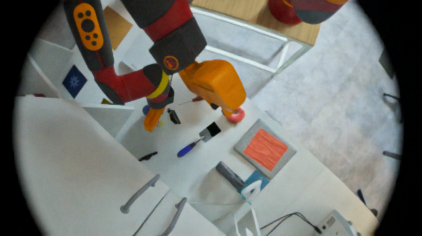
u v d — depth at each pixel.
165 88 0.556
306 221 0.804
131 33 0.855
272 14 0.758
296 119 1.505
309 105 1.481
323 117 1.475
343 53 1.402
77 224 0.225
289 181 0.832
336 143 1.480
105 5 0.858
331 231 0.731
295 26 0.755
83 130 0.414
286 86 1.490
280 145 0.809
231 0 0.777
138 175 0.432
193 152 0.874
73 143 0.352
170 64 0.257
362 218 0.802
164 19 0.234
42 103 0.367
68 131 0.369
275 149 0.814
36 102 0.352
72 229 0.213
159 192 0.435
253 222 0.752
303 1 0.425
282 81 1.490
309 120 1.492
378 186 1.458
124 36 0.855
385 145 1.419
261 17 0.769
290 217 0.847
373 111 1.411
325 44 1.415
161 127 0.881
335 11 0.388
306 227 0.842
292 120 1.510
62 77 0.925
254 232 0.689
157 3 0.217
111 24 0.851
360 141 1.451
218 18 1.375
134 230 0.291
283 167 0.829
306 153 0.811
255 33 1.477
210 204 0.882
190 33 0.257
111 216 0.281
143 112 0.820
